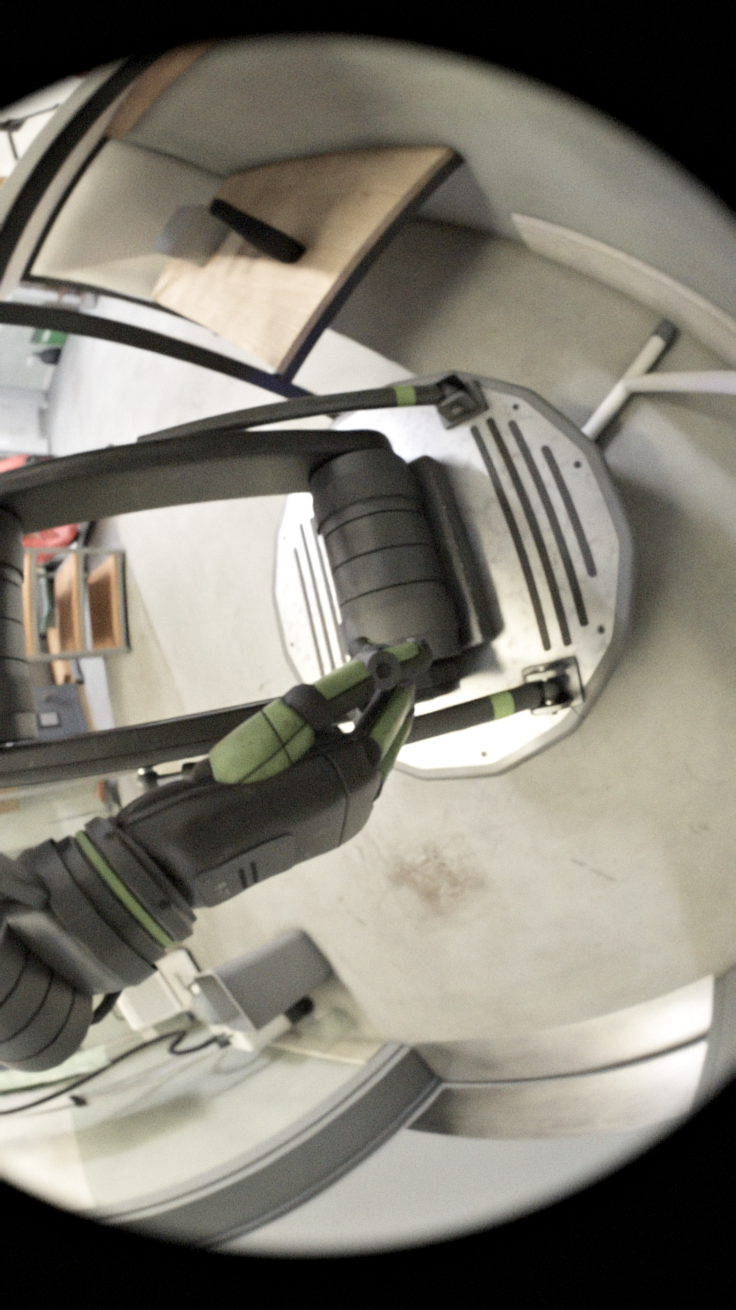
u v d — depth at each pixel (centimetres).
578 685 32.7
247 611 109.6
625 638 29.6
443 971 69.7
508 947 59.1
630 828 45.2
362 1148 42.1
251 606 108.2
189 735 29.6
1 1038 5.4
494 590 39.1
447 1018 67.5
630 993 37.3
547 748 36.0
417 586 35.9
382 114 19.5
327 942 96.8
